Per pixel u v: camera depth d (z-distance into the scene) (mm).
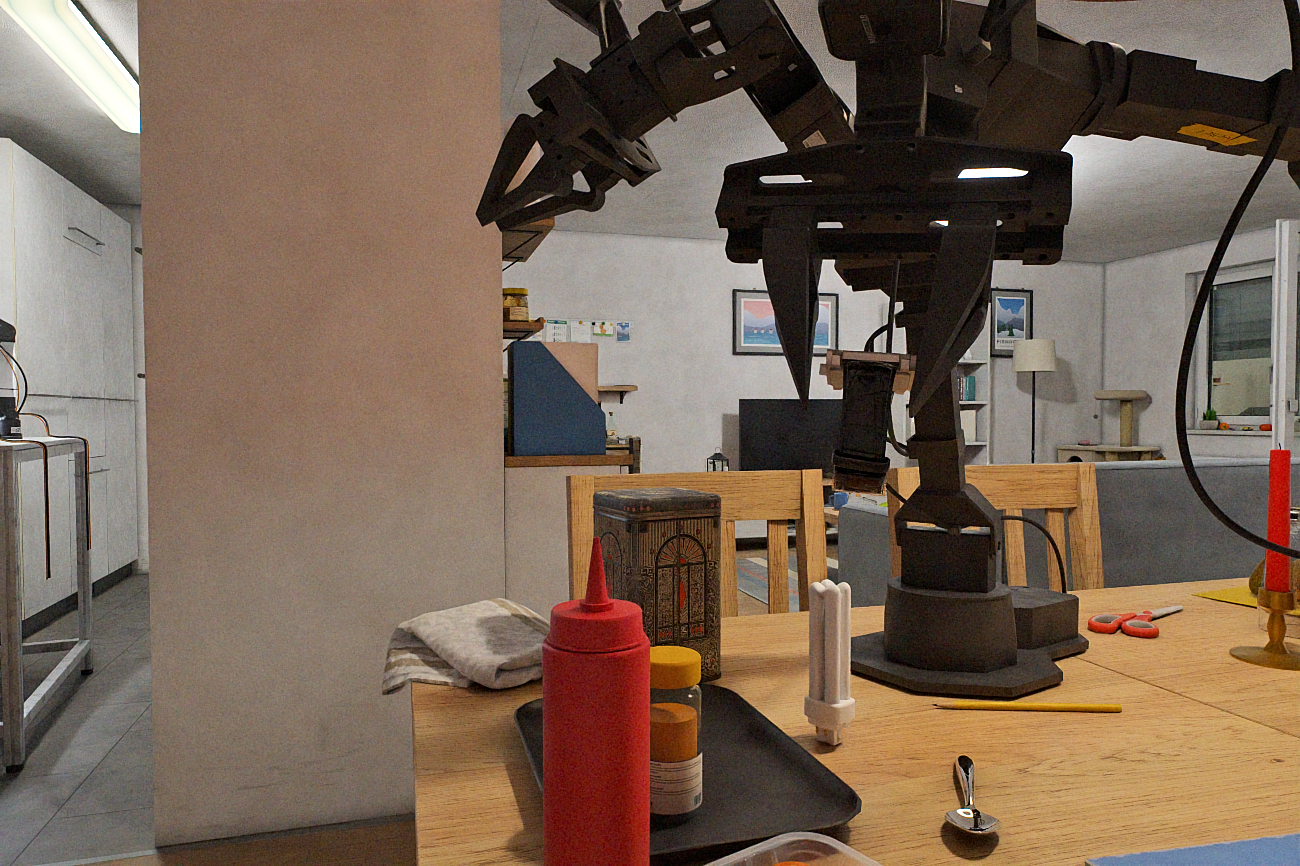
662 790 526
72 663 2957
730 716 715
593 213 5504
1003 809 561
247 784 1991
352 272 2025
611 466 2232
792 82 533
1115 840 520
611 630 390
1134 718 728
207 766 1965
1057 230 360
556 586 2199
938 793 585
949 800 574
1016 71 412
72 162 4366
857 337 6717
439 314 2085
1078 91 420
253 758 1993
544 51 3050
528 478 2170
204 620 1955
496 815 555
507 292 2354
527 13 2761
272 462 1986
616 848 391
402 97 2046
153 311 1906
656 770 527
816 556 1300
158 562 1924
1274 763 633
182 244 1919
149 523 1917
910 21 318
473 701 776
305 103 1984
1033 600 928
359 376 2036
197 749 1958
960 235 333
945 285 331
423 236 2069
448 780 608
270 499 1987
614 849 390
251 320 1965
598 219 5673
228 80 1936
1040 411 7241
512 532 2162
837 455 322
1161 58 420
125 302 5085
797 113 526
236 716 1980
